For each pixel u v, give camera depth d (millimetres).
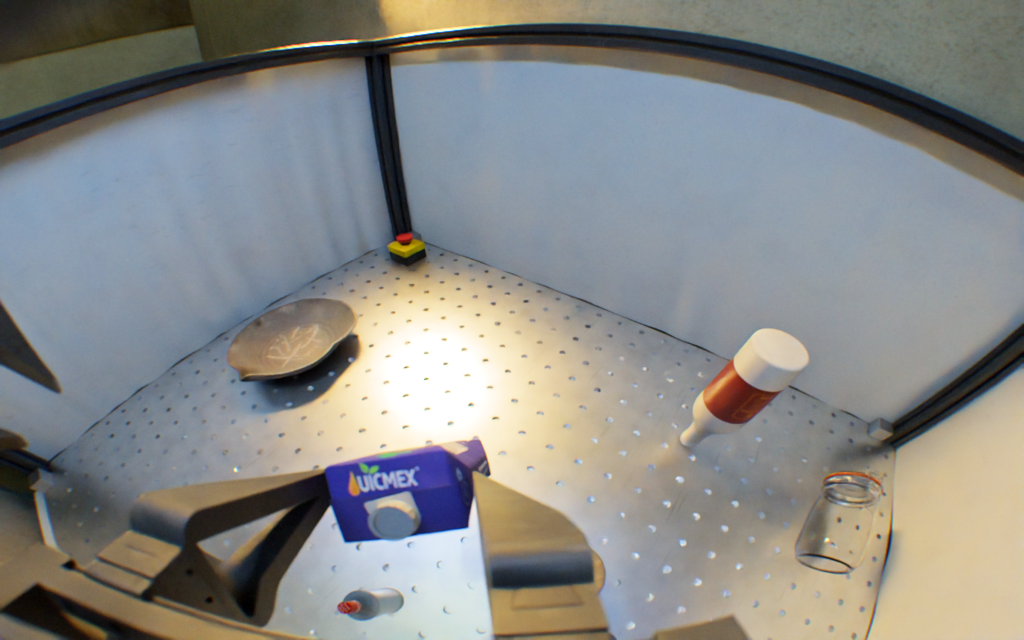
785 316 569
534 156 629
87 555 273
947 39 170
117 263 423
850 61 268
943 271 344
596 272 755
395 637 311
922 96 212
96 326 423
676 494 487
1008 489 222
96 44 830
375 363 658
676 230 587
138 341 513
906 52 214
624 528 447
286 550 84
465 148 698
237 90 436
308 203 723
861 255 420
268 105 506
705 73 376
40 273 300
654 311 740
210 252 583
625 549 423
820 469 506
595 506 474
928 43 188
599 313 798
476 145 680
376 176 830
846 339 520
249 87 450
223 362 629
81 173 296
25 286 283
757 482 496
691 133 454
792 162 401
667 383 654
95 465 397
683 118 444
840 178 372
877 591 317
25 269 275
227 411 543
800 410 607
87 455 406
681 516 459
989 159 217
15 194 219
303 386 604
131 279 460
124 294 458
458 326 746
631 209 607
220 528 61
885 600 291
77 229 332
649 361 695
